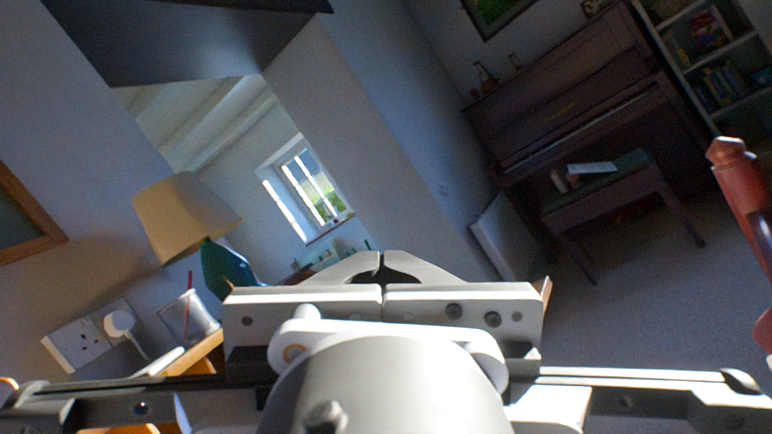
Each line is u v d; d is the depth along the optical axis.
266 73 2.693
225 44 2.170
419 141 2.689
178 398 0.121
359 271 0.176
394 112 2.614
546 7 3.192
